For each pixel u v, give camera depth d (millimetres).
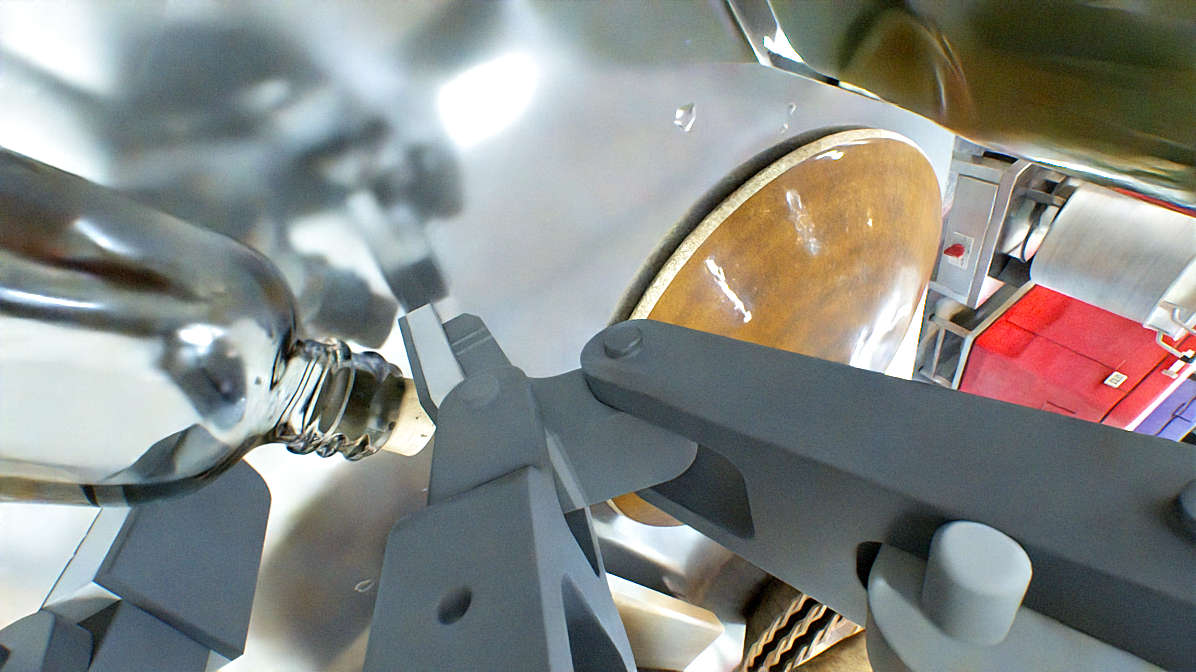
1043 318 2379
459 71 83
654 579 258
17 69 59
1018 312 2444
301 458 108
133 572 57
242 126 73
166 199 72
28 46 58
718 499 60
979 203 1222
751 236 131
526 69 89
